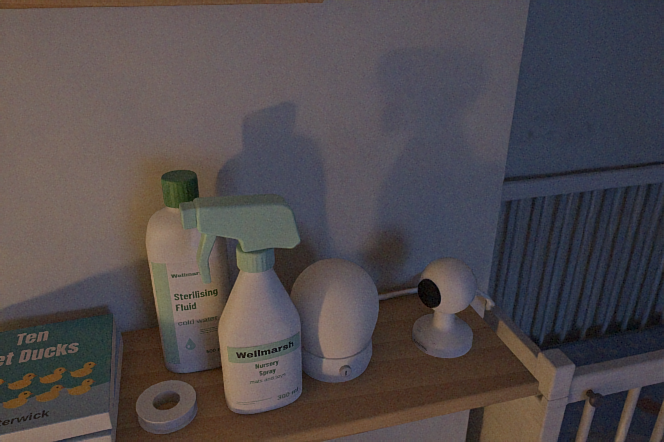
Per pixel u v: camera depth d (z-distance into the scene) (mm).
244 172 593
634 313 1743
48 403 475
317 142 601
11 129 514
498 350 603
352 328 523
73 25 493
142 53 517
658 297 1742
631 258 1636
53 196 549
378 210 658
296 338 502
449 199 679
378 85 593
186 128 557
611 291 1607
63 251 575
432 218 683
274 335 486
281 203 449
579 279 1614
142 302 624
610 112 1396
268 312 478
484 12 591
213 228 437
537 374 734
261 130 579
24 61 494
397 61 587
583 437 795
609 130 1419
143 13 504
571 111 1364
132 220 581
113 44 508
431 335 599
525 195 1364
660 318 1720
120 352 580
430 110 622
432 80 607
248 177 596
